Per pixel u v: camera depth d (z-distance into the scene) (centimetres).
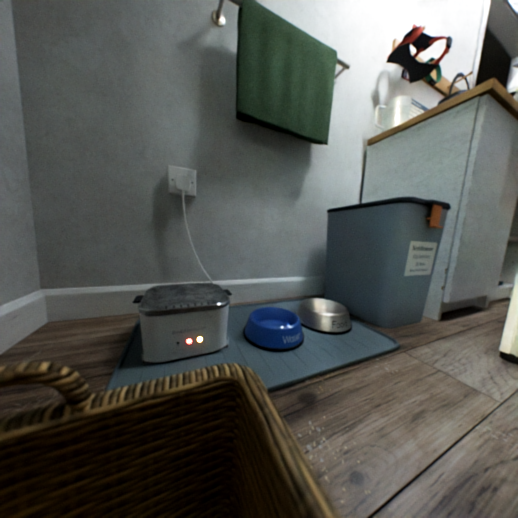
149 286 63.2
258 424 11.1
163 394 12.6
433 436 26.7
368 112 93.3
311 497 7.6
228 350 43.8
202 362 39.2
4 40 42.2
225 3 61.7
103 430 11.6
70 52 48.9
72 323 53.4
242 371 14.6
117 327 52.4
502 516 19.1
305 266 90.5
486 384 37.6
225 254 73.4
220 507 15.7
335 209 75.6
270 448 9.7
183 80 59.9
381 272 59.5
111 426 11.8
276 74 62.1
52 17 46.8
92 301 56.9
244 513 13.5
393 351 47.5
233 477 15.3
